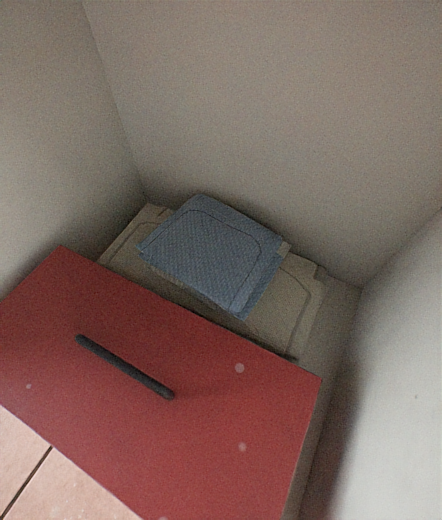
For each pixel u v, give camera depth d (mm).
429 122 275
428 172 311
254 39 293
